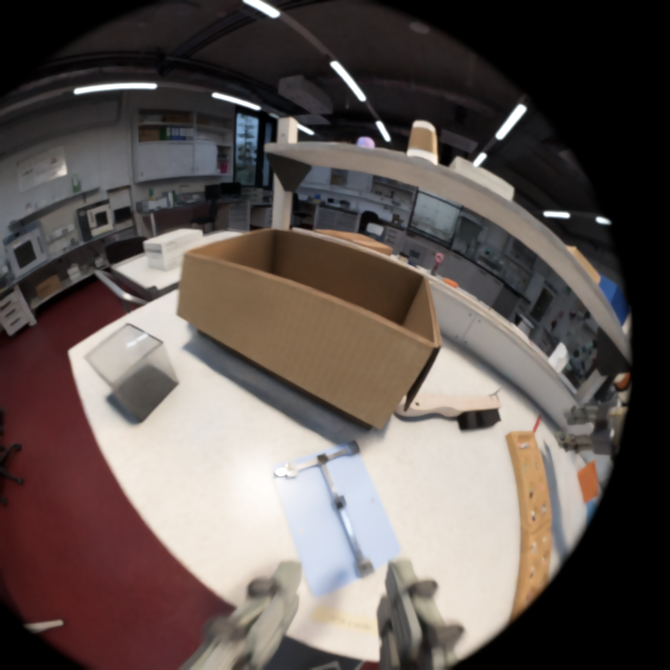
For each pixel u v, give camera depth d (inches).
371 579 3.76
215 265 8.34
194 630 10.87
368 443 8.26
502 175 50.52
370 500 6.32
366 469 7.29
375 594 3.19
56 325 69.39
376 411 6.33
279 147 12.52
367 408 6.49
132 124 60.83
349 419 9.09
